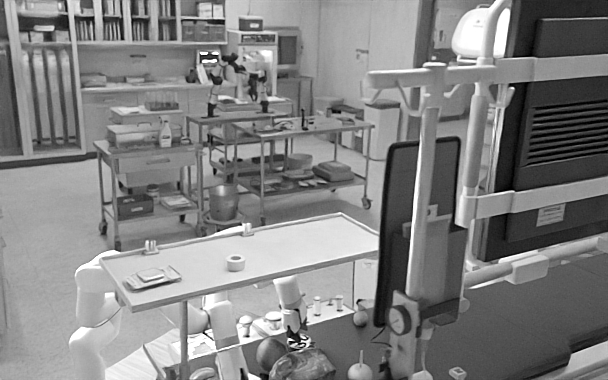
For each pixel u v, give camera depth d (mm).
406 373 1141
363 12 8784
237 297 4458
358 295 3619
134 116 6264
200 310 1823
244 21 8549
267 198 5742
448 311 1239
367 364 2165
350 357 2203
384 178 1146
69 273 4772
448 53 11369
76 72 7465
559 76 1723
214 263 1560
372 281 3578
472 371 2153
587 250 2247
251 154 8441
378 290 1212
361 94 1034
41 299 4375
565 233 2024
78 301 1992
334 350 2241
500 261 2093
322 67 9868
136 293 1397
